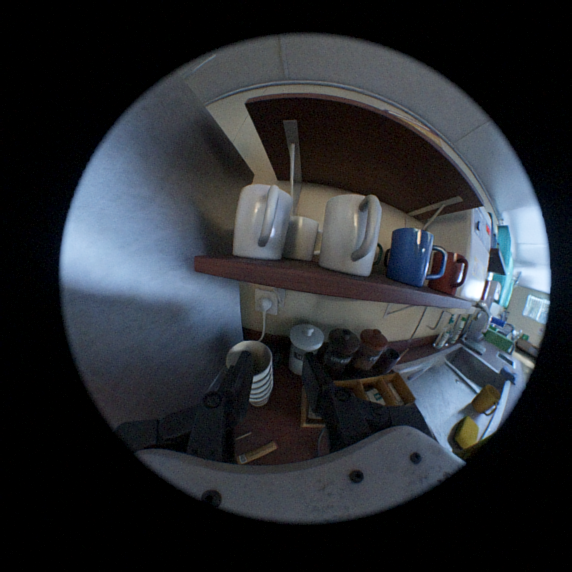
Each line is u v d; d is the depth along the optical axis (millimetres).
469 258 124
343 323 373
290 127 93
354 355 316
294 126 91
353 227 104
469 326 309
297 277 95
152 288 61
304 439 104
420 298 97
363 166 162
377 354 280
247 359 60
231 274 96
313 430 125
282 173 236
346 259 114
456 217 144
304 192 283
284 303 360
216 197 129
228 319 229
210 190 111
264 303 324
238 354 170
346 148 127
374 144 98
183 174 60
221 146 84
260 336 377
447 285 131
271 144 133
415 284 127
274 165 202
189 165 60
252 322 382
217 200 133
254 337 380
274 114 68
